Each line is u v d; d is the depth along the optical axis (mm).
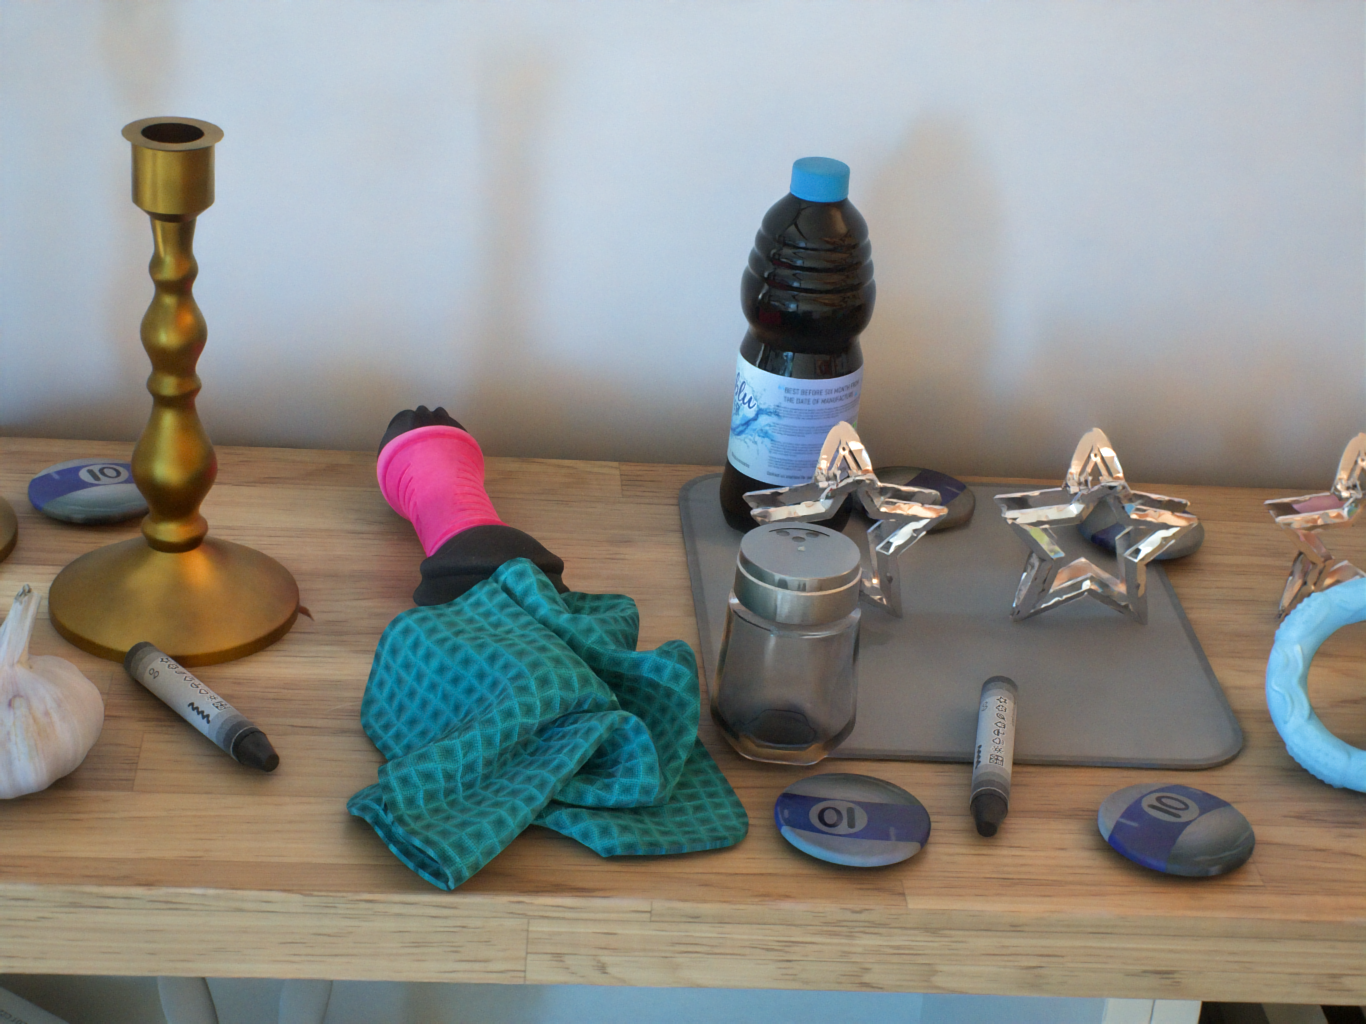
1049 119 1219
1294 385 1286
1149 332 1269
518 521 1199
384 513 1196
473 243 1227
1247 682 1121
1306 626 1075
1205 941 974
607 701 1003
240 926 944
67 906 935
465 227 1224
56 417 1252
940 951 968
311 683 1063
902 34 1197
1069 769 1049
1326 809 1038
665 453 1281
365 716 1034
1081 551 1209
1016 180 1231
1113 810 1009
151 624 1068
